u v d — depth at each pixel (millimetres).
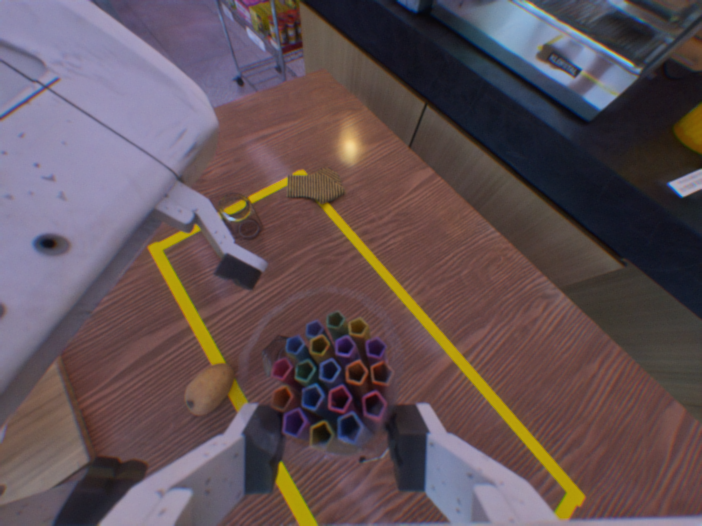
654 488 455
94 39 73
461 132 821
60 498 76
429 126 901
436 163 973
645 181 558
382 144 739
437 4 728
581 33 567
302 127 736
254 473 68
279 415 78
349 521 398
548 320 566
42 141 68
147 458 406
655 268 600
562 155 619
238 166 657
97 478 78
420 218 645
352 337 82
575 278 794
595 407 501
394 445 79
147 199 81
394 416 79
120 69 78
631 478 458
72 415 406
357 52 968
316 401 85
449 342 526
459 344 526
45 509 73
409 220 640
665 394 524
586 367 532
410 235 622
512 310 568
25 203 65
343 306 535
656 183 559
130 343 470
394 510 409
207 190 619
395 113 993
